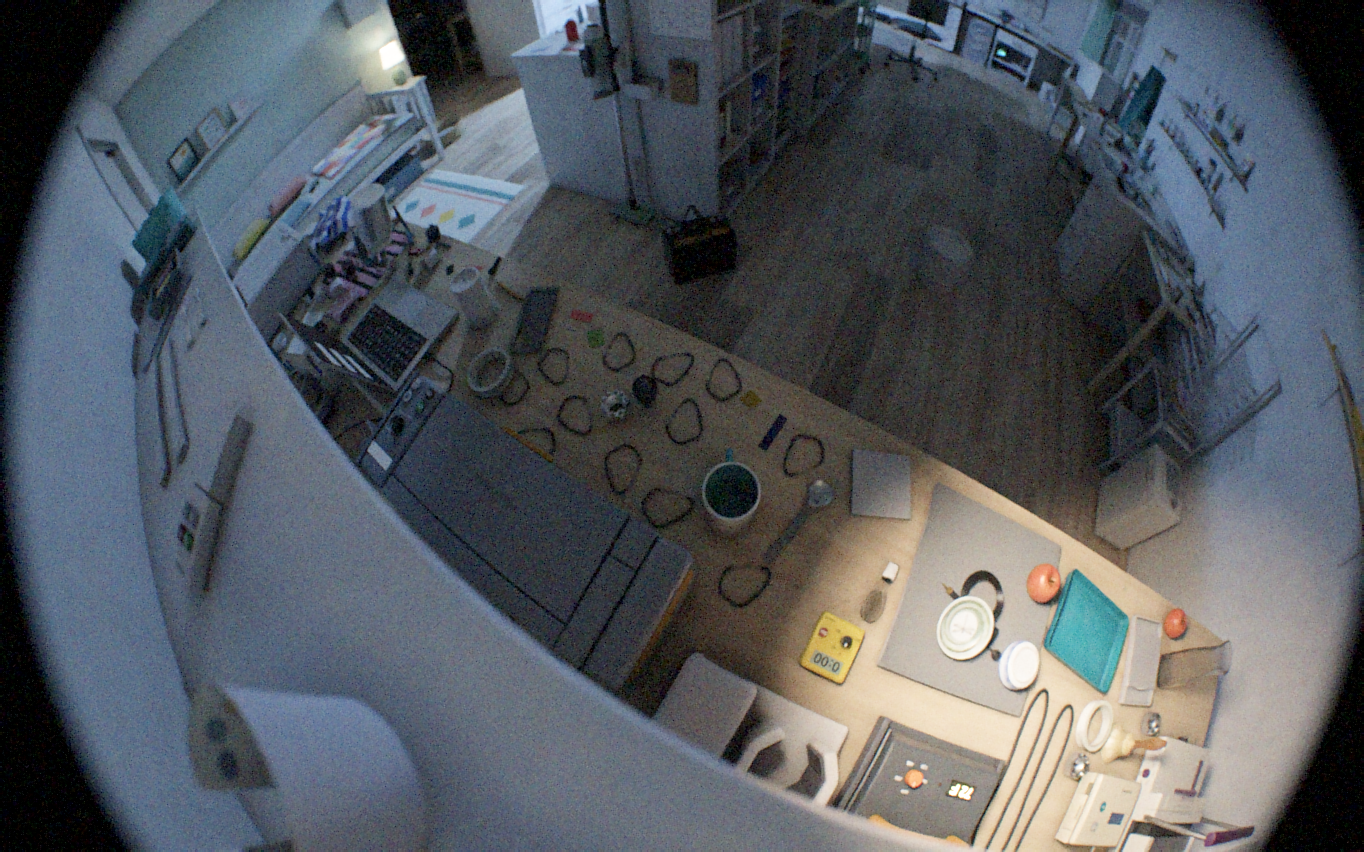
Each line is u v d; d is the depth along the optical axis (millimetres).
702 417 784
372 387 851
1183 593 899
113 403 188
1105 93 1998
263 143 1871
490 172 2698
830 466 736
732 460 661
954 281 1971
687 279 2086
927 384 1825
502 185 2586
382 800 101
